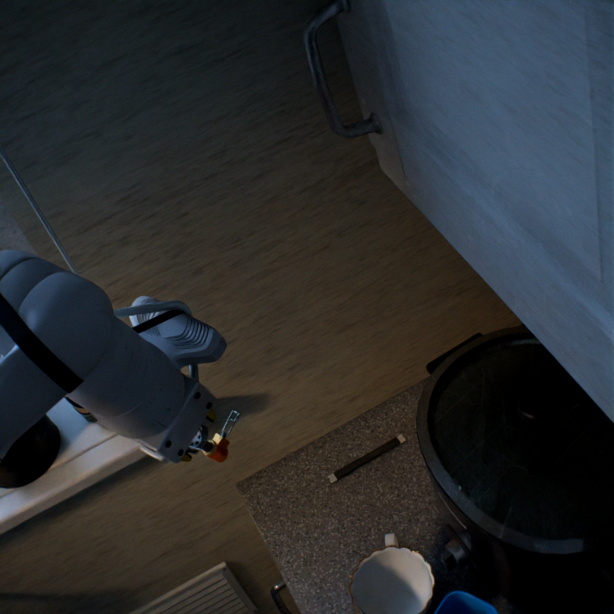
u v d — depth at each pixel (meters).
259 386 1.158
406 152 0.810
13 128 0.816
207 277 1.017
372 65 0.774
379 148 0.881
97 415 0.726
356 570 1.048
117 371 0.678
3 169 0.836
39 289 0.596
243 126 0.918
